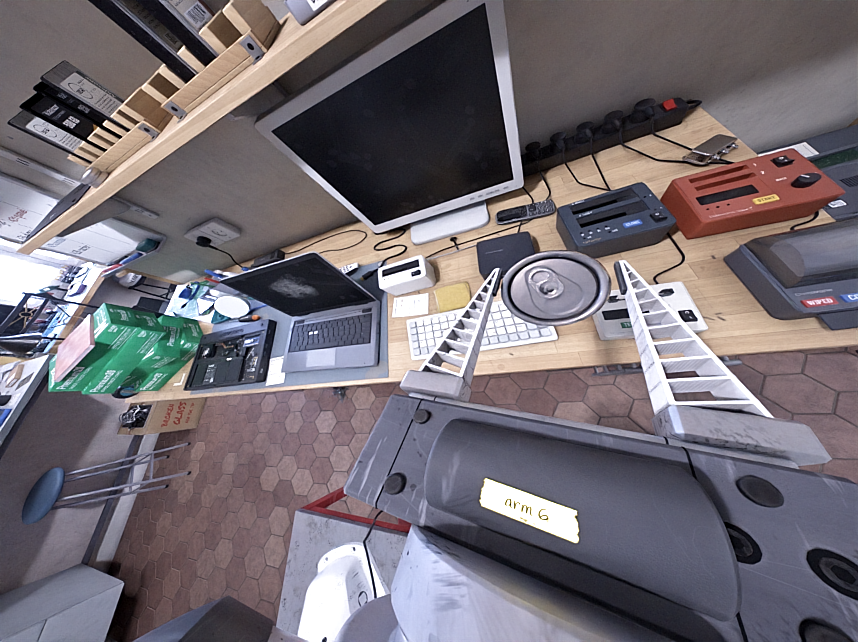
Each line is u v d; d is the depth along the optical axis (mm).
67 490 1668
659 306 112
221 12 320
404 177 529
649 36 441
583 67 479
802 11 422
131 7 284
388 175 522
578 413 1034
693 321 359
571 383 1085
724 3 407
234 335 819
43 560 1532
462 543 60
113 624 1526
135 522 1802
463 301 551
